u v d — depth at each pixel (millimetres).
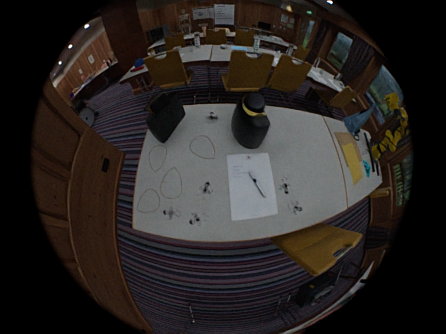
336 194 468
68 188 389
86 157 669
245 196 485
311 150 578
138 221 429
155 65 853
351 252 645
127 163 1318
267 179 513
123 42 786
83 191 580
